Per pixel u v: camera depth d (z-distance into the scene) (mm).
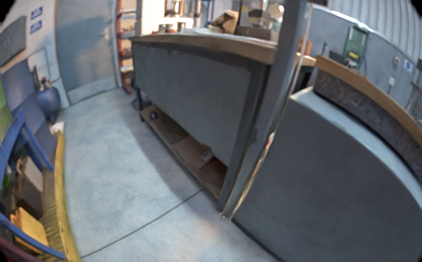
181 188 954
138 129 1380
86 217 640
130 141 1238
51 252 226
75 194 732
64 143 1056
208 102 535
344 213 267
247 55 316
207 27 474
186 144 1076
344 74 262
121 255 539
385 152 191
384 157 175
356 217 234
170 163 1108
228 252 655
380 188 173
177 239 688
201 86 529
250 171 503
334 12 1242
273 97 333
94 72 1732
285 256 531
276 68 295
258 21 365
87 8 1004
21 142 411
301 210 390
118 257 524
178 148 1037
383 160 166
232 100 445
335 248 299
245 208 632
